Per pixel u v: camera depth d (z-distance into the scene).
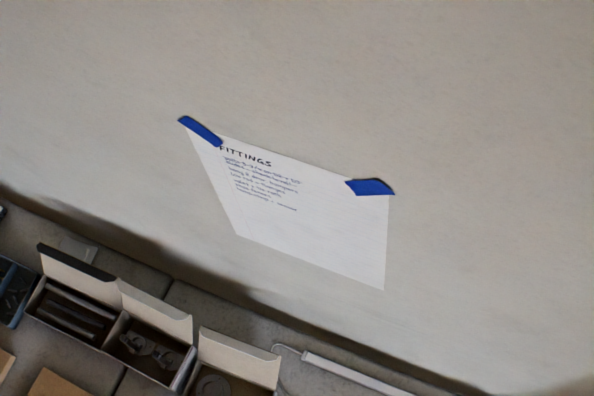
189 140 0.651
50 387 1.109
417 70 0.394
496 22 0.327
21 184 1.219
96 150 0.814
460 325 0.800
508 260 0.574
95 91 0.644
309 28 0.404
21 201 1.381
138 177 0.836
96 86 0.631
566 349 0.713
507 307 0.677
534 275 0.577
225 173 0.685
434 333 0.880
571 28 0.306
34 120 0.820
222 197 0.756
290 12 0.397
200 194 0.786
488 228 0.537
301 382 1.098
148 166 0.779
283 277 0.957
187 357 1.071
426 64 0.385
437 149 0.464
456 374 1.038
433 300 0.760
